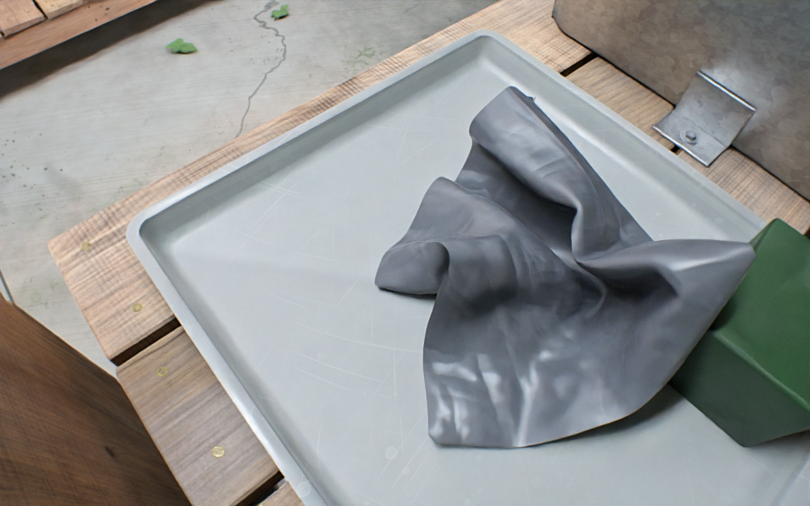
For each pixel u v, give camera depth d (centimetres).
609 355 31.7
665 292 28.3
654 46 46.3
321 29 158.0
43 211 119.1
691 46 43.4
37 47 131.1
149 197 41.4
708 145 45.7
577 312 35.7
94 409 36.2
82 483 26.1
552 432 30.8
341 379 33.4
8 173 125.1
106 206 120.3
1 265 111.0
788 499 27.7
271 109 138.8
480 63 50.4
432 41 53.0
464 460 31.0
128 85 142.8
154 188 41.9
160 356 34.3
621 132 43.2
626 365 29.7
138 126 134.4
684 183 40.9
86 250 38.6
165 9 162.4
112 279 37.3
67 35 134.4
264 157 40.4
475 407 31.7
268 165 41.1
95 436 32.7
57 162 127.3
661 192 42.3
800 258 30.5
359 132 45.1
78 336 102.8
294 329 35.2
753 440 30.1
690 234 40.3
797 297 29.1
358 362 34.1
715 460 31.1
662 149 41.6
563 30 53.8
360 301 36.4
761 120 42.1
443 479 30.4
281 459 28.3
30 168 126.1
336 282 37.2
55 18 129.3
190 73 145.9
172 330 36.9
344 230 39.6
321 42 154.6
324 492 28.7
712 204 39.9
